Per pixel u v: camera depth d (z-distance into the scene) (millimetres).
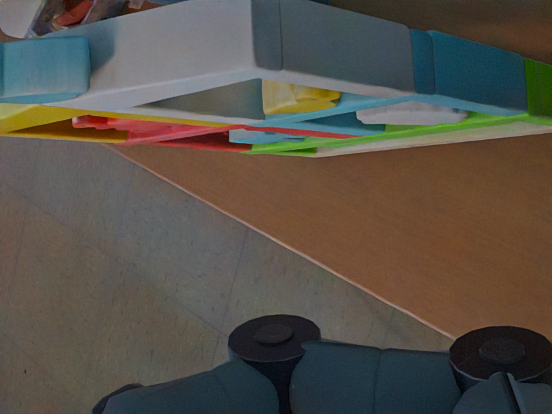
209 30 240
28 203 2006
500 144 395
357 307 1415
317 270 1467
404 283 428
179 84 249
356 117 358
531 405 123
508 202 392
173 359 1693
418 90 282
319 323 1465
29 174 2003
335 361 139
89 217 1858
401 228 429
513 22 389
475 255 403
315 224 463
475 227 403
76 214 1887
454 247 410
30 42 254
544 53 380
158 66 249
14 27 529
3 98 257
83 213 1871
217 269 1615
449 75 294
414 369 135
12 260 2051
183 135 357
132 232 1768
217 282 1616
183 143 392
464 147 407
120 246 1792
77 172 1885
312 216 464
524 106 326
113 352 1810
